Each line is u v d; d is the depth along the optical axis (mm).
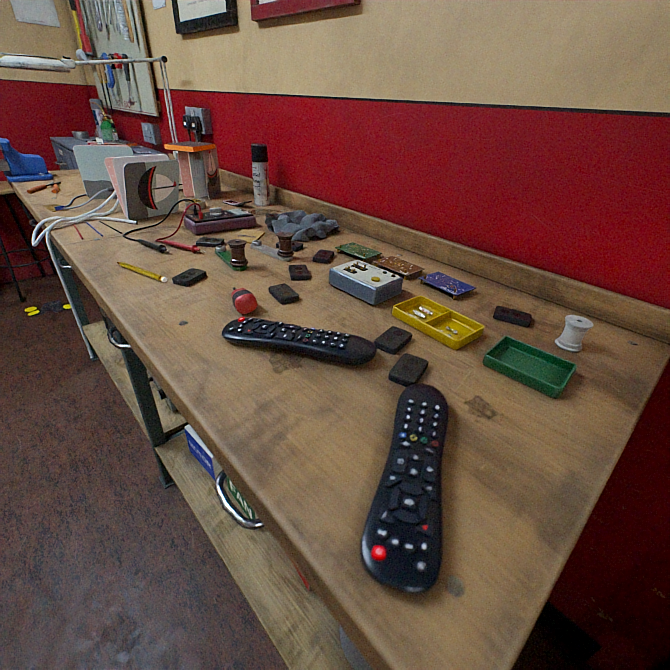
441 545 276
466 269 792
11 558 1062
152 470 1334
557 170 627
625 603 798
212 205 1156
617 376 498
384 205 924
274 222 928
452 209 792
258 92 1140
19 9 2045
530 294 712
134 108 1842
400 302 652
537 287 695
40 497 1223
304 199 1115
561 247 661
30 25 2100
